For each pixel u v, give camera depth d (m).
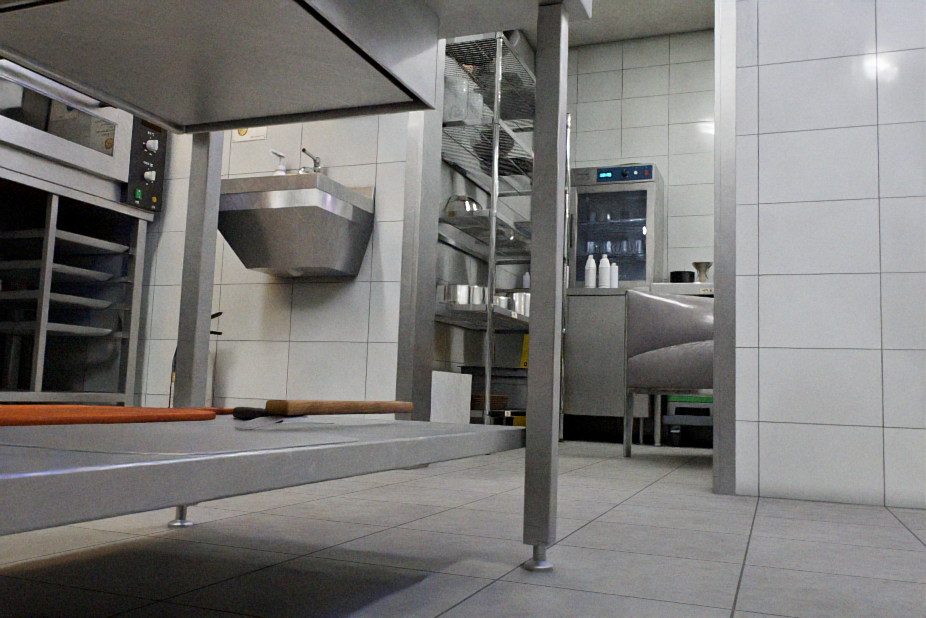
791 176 2.240
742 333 2.240
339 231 2.524
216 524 1.434
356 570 1.112
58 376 3.134
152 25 1.043
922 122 2.136
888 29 2.192
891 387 2.093
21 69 2.435
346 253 2.599
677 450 4.082
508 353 4.724
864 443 2.101
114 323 3.061
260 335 2.817
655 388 3.337
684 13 4.968
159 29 1.054
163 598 0.931
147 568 1.078
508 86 4.122
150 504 0.479
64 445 0.547
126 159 2.825
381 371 2.631
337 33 1.058
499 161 4.118
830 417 2.137
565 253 4.548
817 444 2.141
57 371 3.138
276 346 2.788
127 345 2.899
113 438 0.630
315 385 2.714
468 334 4.367
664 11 4.952
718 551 1.355
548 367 1.176
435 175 2.764
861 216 2.164
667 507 1.889
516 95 4.245
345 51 1.101
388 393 2.613
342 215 2.515
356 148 2.760
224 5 0.981
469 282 4.384
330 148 2.798
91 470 0.438
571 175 4.873
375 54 1.093
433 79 1.276
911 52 2.165
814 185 2.216
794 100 2.260
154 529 1.364
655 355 3.361
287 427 0.928
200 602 0.920
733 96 2.320
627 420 3.493
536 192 1.213
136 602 0.910
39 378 2.553
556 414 1.187
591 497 2.025
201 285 1.427
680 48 5.227
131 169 2.850
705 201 5.061
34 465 0.430
